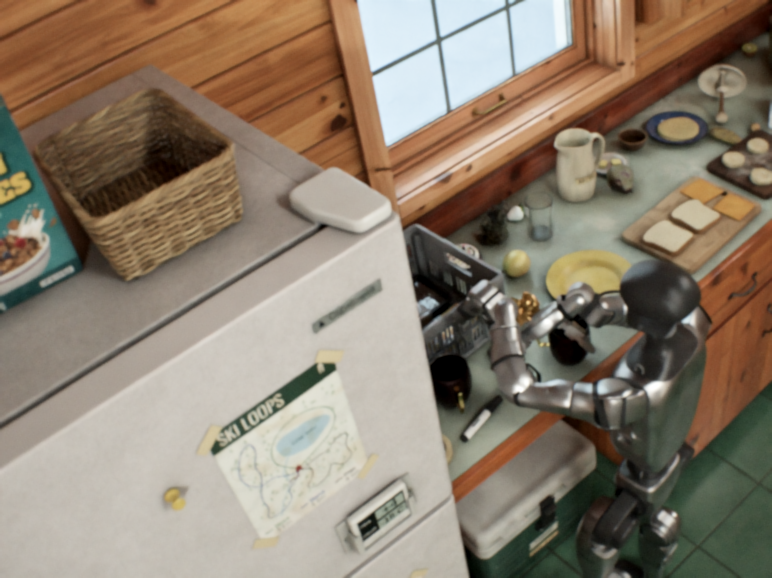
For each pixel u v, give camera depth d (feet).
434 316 6.730
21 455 2.794
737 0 8.925
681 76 8.747
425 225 7.317
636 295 4.840
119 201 3.838
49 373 3.089
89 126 3.822
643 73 8.403
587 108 8.085
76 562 3.159
